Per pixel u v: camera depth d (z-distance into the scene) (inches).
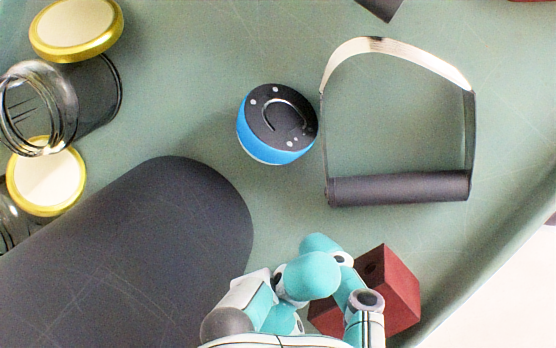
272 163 12.32
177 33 13.35
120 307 8.31
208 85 13.78
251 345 4.62
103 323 7.78
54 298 7.67
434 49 11.82
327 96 13.06
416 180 12.55
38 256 8.73
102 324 7.75
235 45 13.10
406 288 13.54
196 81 13.82
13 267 8.31
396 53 10.42
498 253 12.49
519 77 11.51
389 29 11.91
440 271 14.42
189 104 14.18
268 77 13.25
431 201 12.63
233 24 12.86
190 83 13.90
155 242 10.37
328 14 12.14
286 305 6.72
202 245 11.54
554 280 46.18
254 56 13.10
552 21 10.70
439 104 12.36
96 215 10.60
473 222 13.48
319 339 4.81
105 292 8.37
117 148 15.48
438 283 14.56
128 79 14.34
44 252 8.89
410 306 13.00
